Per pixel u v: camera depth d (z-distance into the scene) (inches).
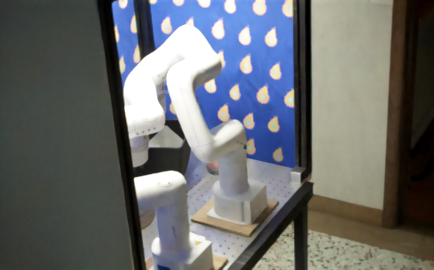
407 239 124.26
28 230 64.87
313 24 118.41
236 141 78.21
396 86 115.26
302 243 94.69
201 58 76.55
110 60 52.28
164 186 68.94
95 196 58.24
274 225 81.76
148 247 79.34
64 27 52.13
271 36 86.06
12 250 67.50
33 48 54.68
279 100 89.30
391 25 111.79
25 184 62.25
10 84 57.76
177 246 71.83
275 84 88.61
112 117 53.69
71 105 55.19
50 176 60.07
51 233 63.31
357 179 126.73
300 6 80.75
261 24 86.06
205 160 76.54
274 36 85.85
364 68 117.13
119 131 54.75
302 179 89.31
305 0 80.22
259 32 86.66
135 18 93.34
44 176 60.47
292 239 126.37
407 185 127.07
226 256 77.01
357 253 121.68
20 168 61.67
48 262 65.38
